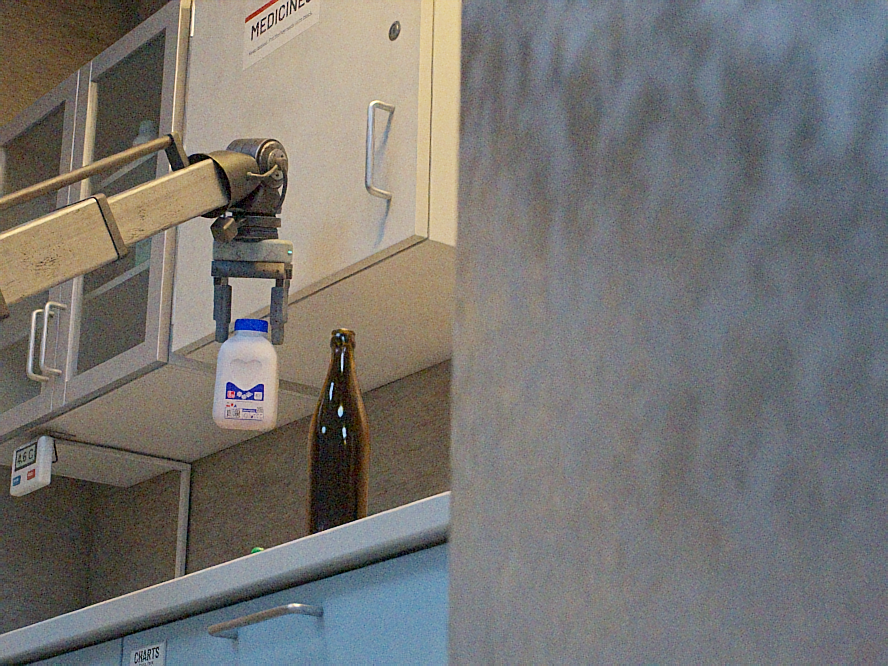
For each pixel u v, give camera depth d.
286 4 2.975
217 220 2.629
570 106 0.533
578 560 0.490
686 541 0.436
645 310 0.471
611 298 0.490
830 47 0.407
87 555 3.836
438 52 2.678
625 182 0.491
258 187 2.685
